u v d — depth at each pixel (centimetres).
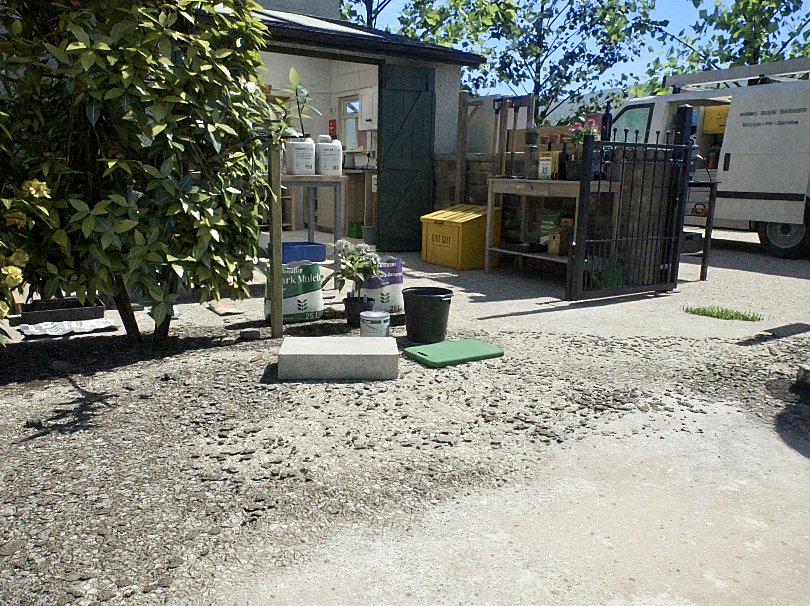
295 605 137.4
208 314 406.0
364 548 158.4
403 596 141.1
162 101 290.1
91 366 296.5
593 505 181.8
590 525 171.4
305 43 628.7
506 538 164.3
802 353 349.9
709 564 155.9
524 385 284.0
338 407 252.8
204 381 279.6
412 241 746.9
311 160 470.5
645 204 511.2
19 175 300.3
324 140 1010.7
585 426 239.7
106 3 314.4
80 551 155.3
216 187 317.3
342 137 993.5
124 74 274.1
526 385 283.8
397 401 261.5
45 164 278.0
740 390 284.9
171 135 291.7
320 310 395.5
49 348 322.6
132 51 278.2
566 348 345.6
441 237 633.0
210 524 168.0
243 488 187.0
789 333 391.7
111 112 325.1
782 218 746.3
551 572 150.9
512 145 607.4
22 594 139.9
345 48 651.0
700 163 884.0
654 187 506.9
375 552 156.9
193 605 137.0
